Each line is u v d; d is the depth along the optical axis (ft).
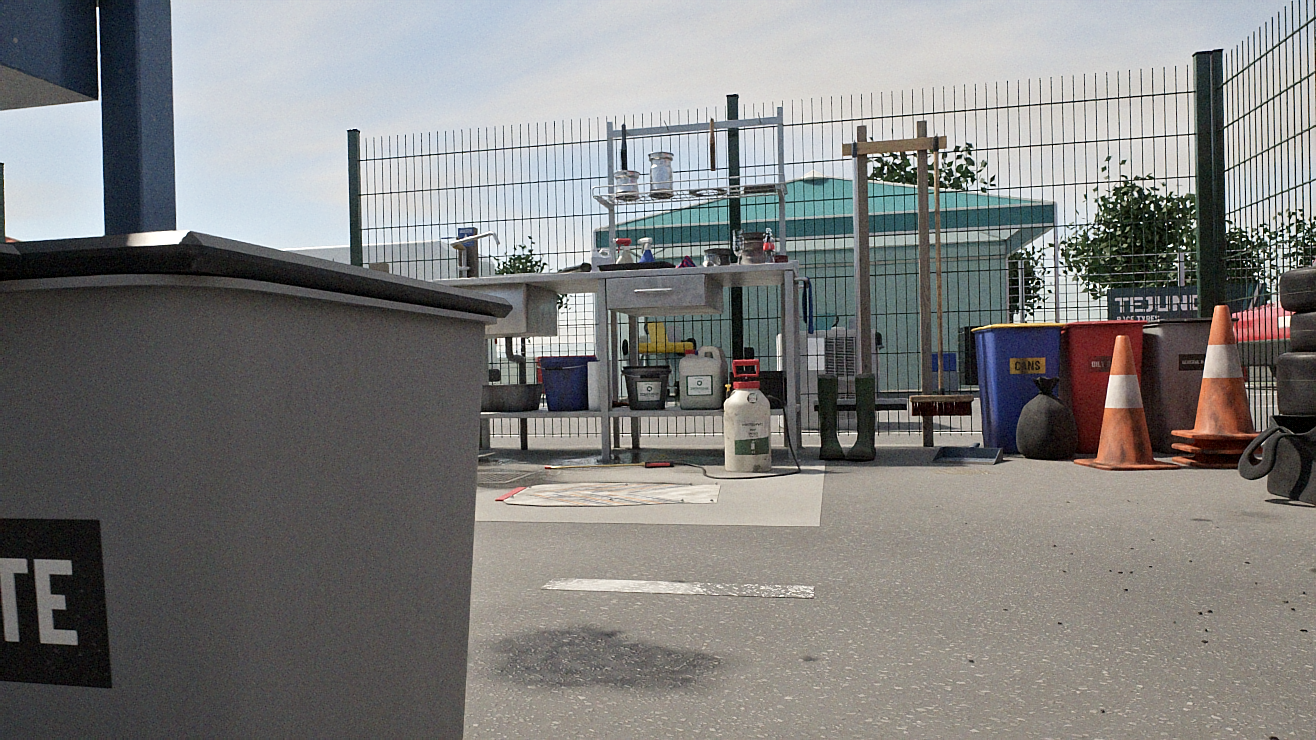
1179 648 3.733
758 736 2.930
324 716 1.359
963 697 3.235
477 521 7.403
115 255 1.026
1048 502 7.747
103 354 1.076
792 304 11.654
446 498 1.763
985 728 2.954
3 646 1.140
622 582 5.115
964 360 41.138
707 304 11.967
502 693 3.379
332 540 1.363
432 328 1.674
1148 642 3.822
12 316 1.101
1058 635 3.948
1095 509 7.322
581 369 12.771
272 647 1.224
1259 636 3.871
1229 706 3.096
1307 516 6.782
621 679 3.504
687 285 11.909
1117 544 5.894
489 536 6.697
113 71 2.306
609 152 14.348
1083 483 8.921
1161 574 5.037
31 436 1.108
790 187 39.814
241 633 1.161
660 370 12.534
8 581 1.131
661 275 12.007
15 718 1.145
